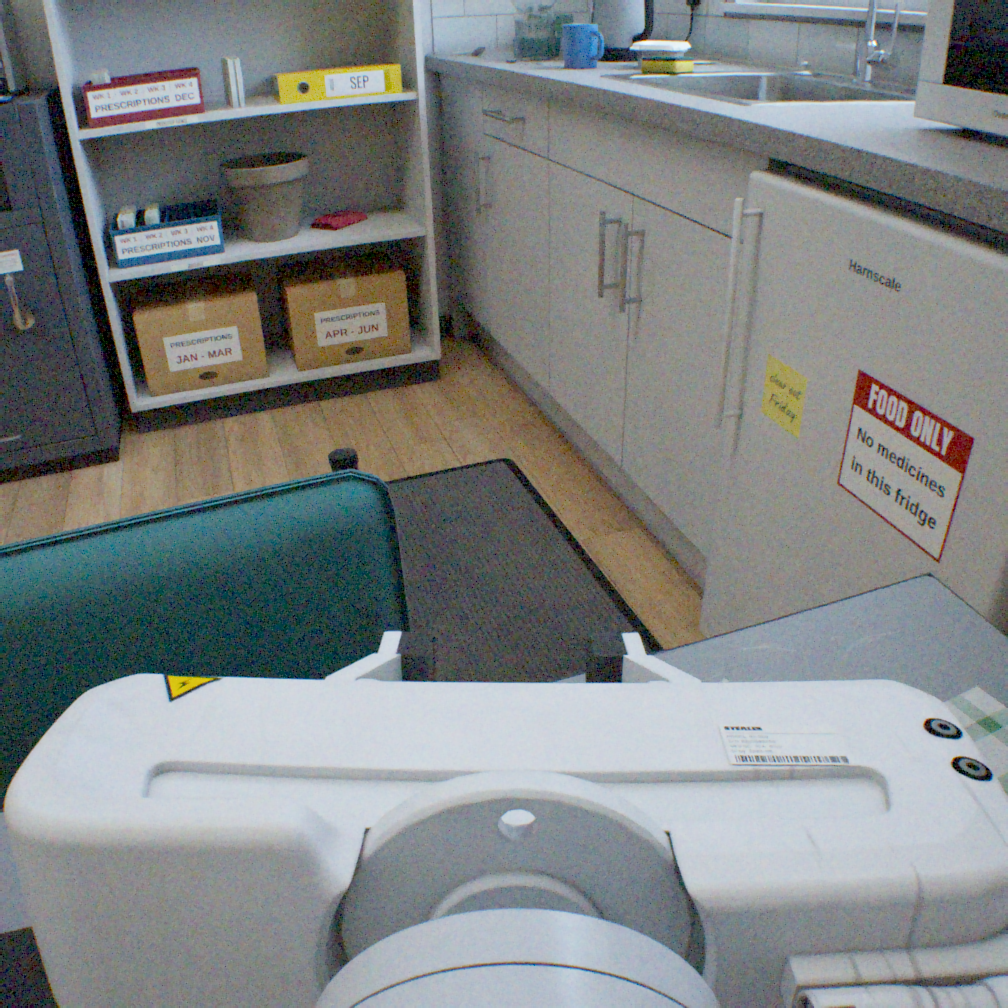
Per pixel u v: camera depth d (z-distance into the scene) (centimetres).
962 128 105.2
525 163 199.4
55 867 13.5
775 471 121.5
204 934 13.7
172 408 241.8
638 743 17.3
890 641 49.2
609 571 177.8
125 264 220.9
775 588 127.1
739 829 14.5
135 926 13.7
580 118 166.5
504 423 236.9
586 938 10.6
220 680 20.0
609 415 183.5
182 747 17.2
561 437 228.5
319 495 55.0
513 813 15.6
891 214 90.5
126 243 218.3
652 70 170.2
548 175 188.1
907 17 146.1
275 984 13.9
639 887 14.0
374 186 258.7
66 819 13.5
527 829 14.1
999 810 14.5
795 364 112.0
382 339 251.7
